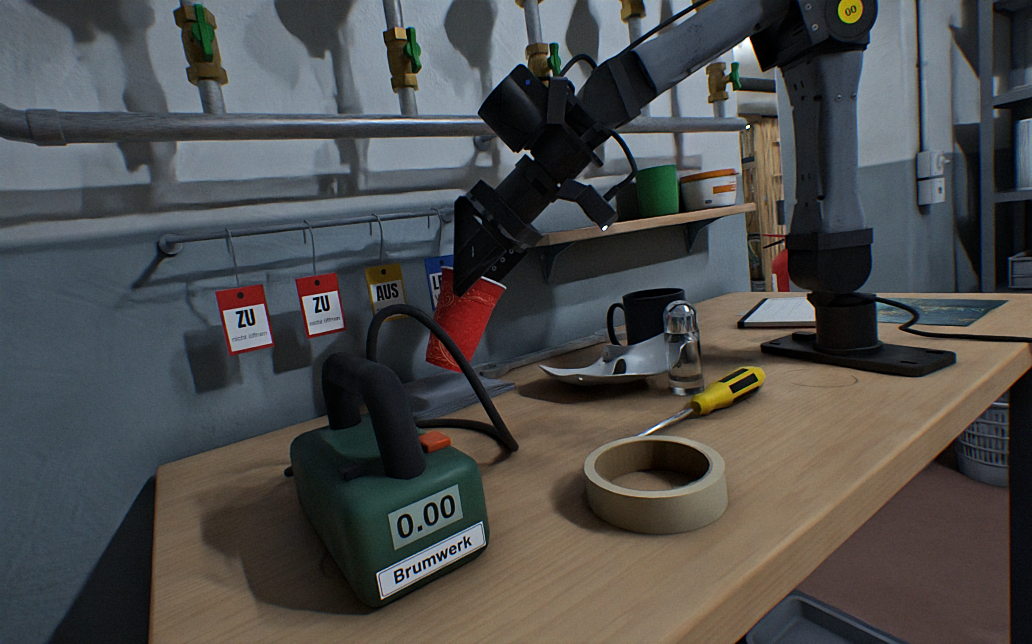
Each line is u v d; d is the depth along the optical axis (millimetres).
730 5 529
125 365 582
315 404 699
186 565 371
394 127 635
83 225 557
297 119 573
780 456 402
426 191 777
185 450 618
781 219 2139
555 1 896
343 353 385
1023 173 1826
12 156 524
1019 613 827
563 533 343
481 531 320
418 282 775
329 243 701
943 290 1980
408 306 430
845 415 458
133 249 582
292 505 441
